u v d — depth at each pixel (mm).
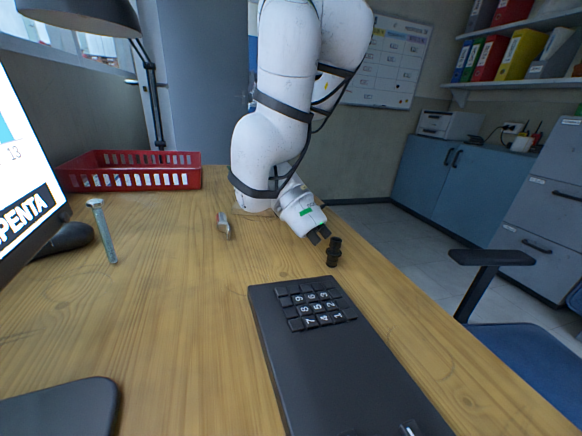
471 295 713
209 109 2840
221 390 232
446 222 2173
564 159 1320
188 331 287
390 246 1973
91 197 610
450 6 2070
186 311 313
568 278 1340
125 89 1269
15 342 259
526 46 1737
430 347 293
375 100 2249
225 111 2906
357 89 2151
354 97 2176
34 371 234
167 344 270
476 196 1911
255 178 363
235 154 357
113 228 484
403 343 295
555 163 1356
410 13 2001
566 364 594
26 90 554
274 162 362
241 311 320
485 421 226
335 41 340
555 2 1540
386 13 1947
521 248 1535
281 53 276
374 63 2090
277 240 492
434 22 2092
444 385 253
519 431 221
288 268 411
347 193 2665
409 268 1714
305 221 405
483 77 1974
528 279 1512
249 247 460
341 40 340
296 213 410
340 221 597
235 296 344
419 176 2414
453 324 329
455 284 1591
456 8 2093
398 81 2230
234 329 295
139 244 441
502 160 1725
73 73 764
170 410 214
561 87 1721
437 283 1586
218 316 310
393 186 2766
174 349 266
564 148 1317
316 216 414
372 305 349
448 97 2481
